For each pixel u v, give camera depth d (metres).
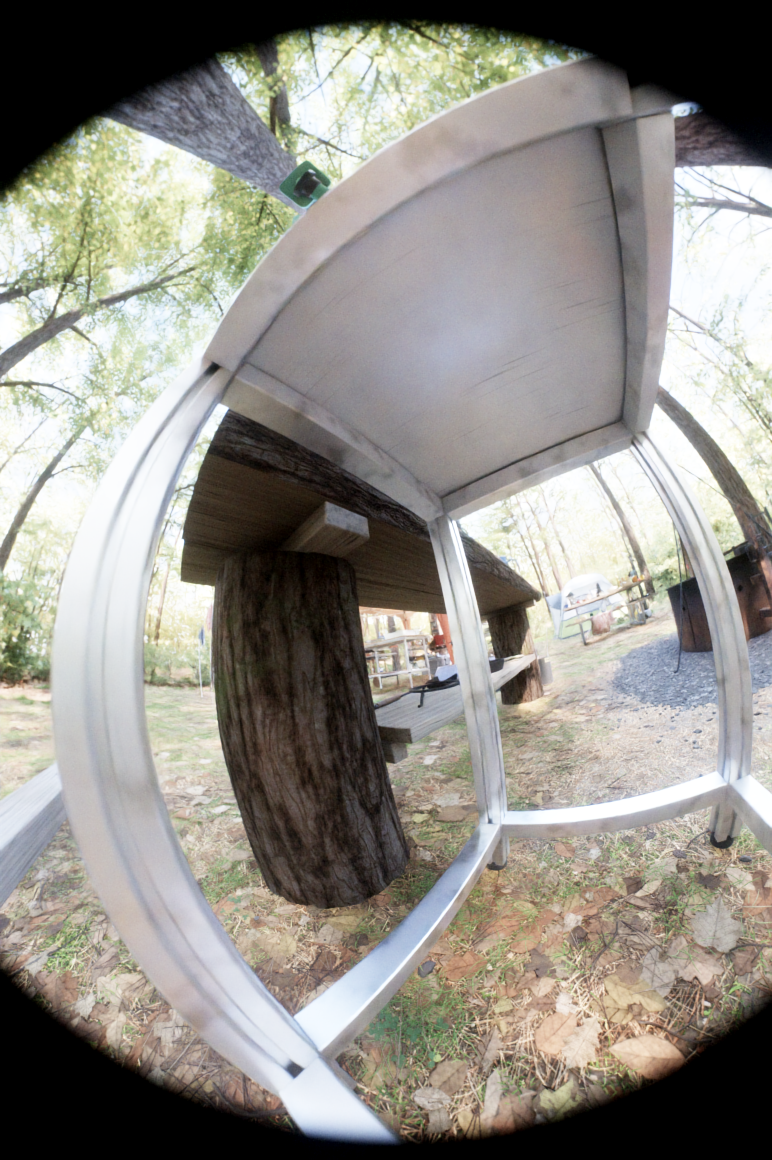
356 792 0.292
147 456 0.074
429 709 0.559
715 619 0.142
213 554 0.410
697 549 0.162
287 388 0.179
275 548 0.452
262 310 0.083
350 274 0.087
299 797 0.246
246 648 0.306
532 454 0.333
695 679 0.485
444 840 0.341
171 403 0.080
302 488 0.316
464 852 0.199
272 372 0.161
